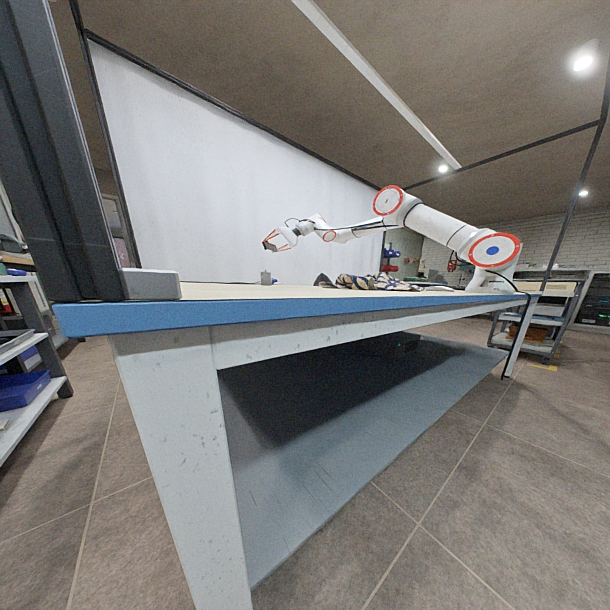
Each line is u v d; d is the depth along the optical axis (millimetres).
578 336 2857
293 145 1232
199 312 108
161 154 905
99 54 744
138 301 93
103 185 2646
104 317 86
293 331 162
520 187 2676
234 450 502
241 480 427
